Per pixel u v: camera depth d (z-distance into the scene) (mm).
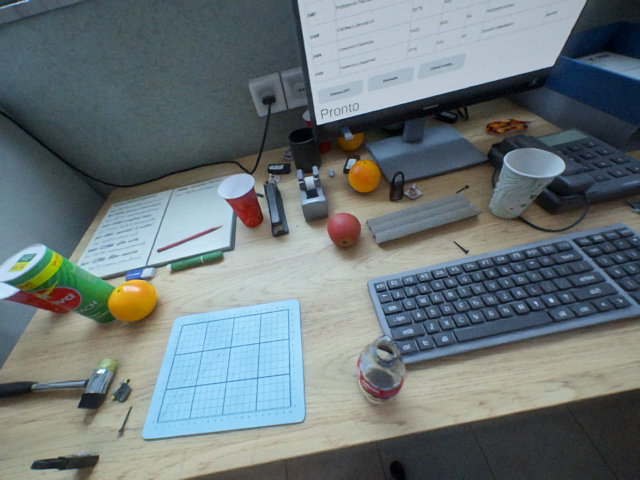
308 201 514
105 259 577
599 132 526
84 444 350
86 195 766
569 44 647
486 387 310
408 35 433
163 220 633
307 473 823
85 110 644
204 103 674
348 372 348
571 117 572
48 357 450
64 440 358
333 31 413
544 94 620
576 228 427
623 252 365
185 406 355
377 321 386
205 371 382
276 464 851
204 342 412
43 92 602
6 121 598
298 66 642
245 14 551
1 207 549
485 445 790
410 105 530
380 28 420
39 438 366
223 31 567
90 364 427
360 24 411
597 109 521
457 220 476
